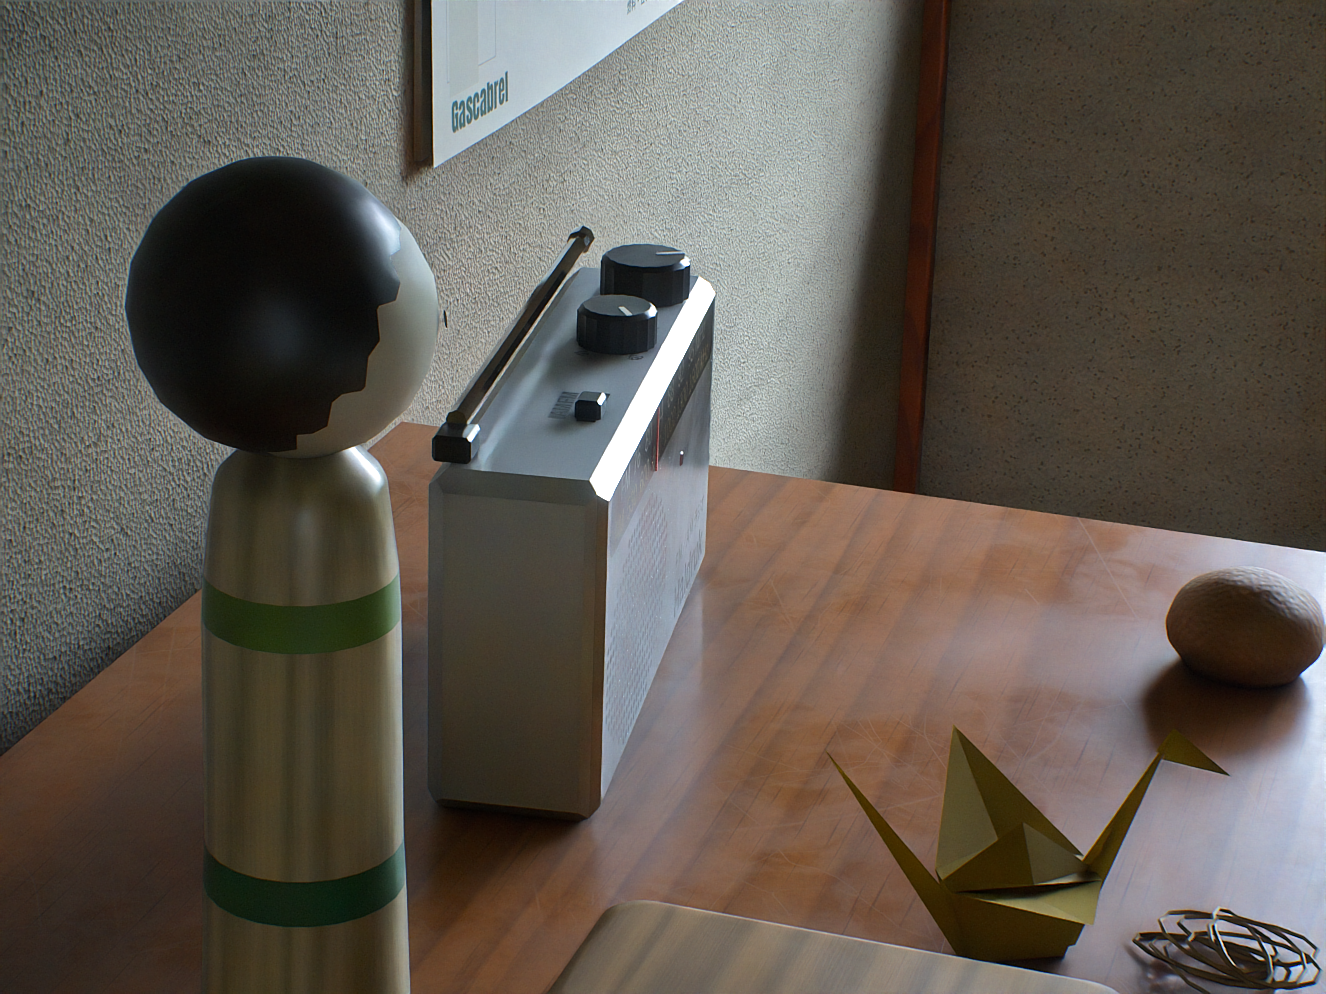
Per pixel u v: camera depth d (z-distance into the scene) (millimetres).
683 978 594
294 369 565
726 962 600
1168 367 2004
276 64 1008
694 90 1482
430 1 1124
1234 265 1968
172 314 566
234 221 564
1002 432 2055
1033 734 849
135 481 950
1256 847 791
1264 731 856
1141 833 796
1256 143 1936
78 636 927
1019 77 1969
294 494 588
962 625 918
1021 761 833
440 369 1197
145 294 571
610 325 845
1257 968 724
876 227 1914
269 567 591
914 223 2008
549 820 792
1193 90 1937
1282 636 872
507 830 786
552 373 832
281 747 603
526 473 761
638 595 822
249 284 561
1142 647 907
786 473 1775
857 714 858
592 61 1295
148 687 860
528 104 1222
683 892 759
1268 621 873
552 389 820
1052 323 2019
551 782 784
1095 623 923
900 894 761
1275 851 789
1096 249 1992
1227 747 845
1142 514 2045
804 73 1684
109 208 907
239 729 605
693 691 869
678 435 870
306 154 1042
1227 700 874
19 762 814
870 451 1990
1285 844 793
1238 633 872
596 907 750
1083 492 2052
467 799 790
